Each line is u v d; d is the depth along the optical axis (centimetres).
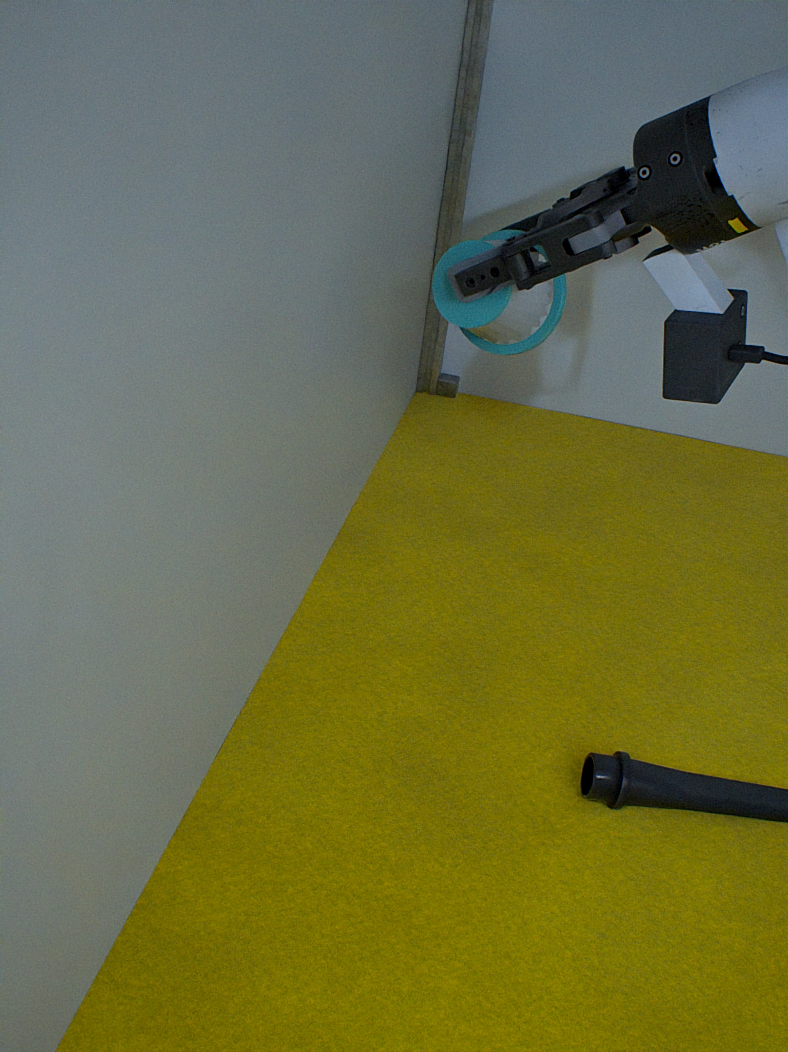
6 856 72.0
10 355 60.9
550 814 108.4
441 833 105.4
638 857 105.5
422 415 161.2
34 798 74.1
